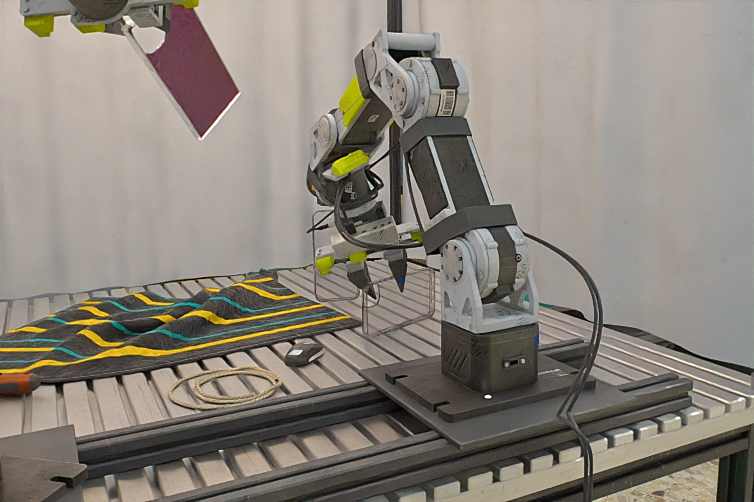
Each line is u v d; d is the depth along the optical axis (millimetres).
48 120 1247
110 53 1276
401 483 563
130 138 1303
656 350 903
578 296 1103
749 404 745
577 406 637
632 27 953
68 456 556
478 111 1305
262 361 889
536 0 1122
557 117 1089
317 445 647
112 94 1287
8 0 1191
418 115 717
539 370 708
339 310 1136
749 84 798
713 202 842
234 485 517
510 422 605
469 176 709
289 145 1464
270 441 657
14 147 1223
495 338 645
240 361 890
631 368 850
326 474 531
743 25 795
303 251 1508
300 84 1454
